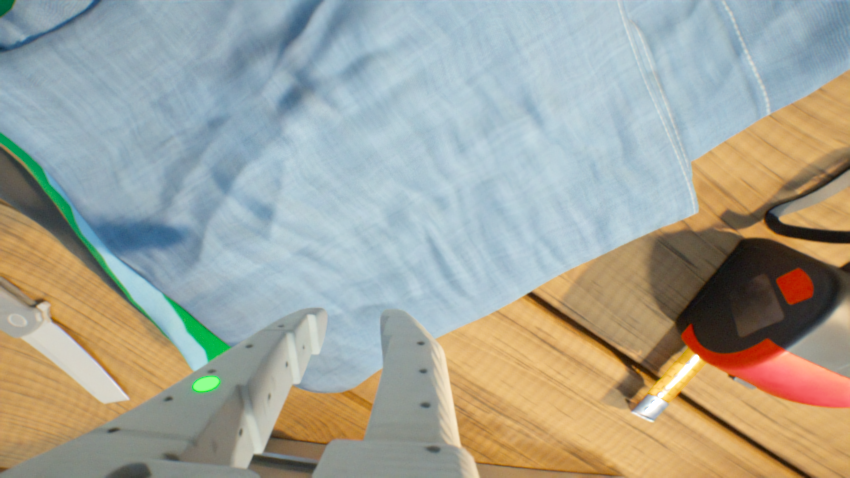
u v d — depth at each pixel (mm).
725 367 194
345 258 210
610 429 273
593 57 170
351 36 162
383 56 162
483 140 180
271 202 186
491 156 184
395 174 185
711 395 258
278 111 175
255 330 224
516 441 283
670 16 174
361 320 230
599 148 186
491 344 256
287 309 222
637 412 252
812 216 212
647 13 173
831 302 169
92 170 188
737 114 184
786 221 214
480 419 278
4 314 267
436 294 219
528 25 160
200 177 188
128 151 189
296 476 270
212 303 211
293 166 180
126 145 188
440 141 179
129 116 186
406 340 94
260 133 178
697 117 186
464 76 167
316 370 239
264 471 271
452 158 183
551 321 247
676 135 188
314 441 298
